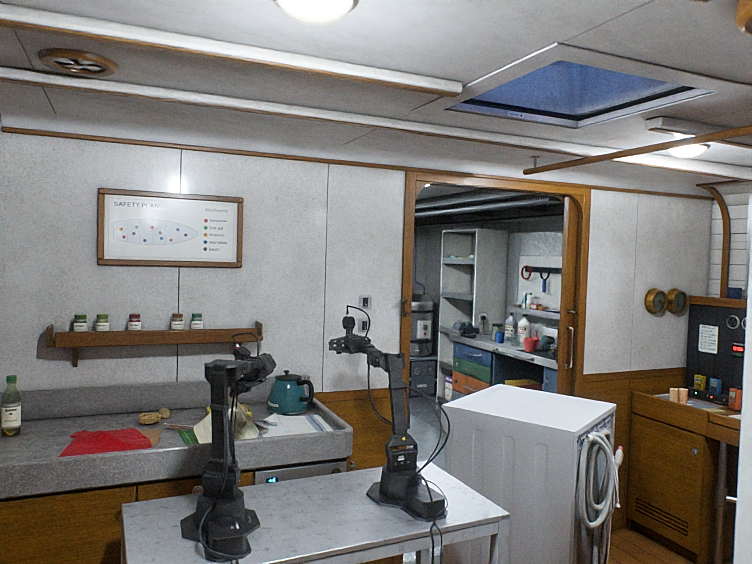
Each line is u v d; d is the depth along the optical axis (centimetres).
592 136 222.3
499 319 552.1
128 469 179.9
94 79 165.3
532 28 120.6
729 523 312.5
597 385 333.5
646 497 333.1
